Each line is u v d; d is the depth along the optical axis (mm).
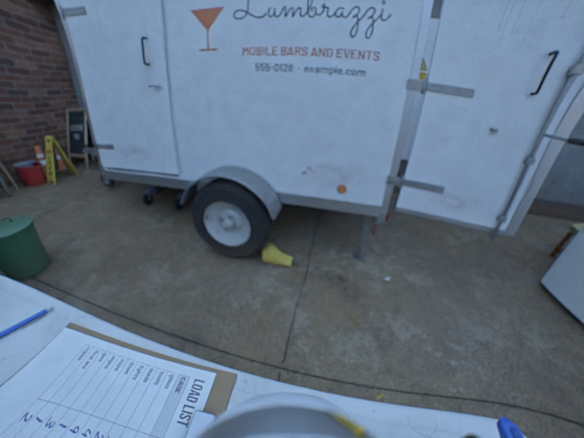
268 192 1468
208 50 1222
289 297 1401
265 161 1472
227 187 1417
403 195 1370
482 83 976
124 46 1267
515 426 207
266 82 1249
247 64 1222
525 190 1090
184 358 337
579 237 1258
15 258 1224
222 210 1560
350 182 1415
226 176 1359
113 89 1421
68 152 3320
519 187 1074
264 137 1401
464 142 1122
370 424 269
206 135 1474
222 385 305
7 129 2527
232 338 1140
